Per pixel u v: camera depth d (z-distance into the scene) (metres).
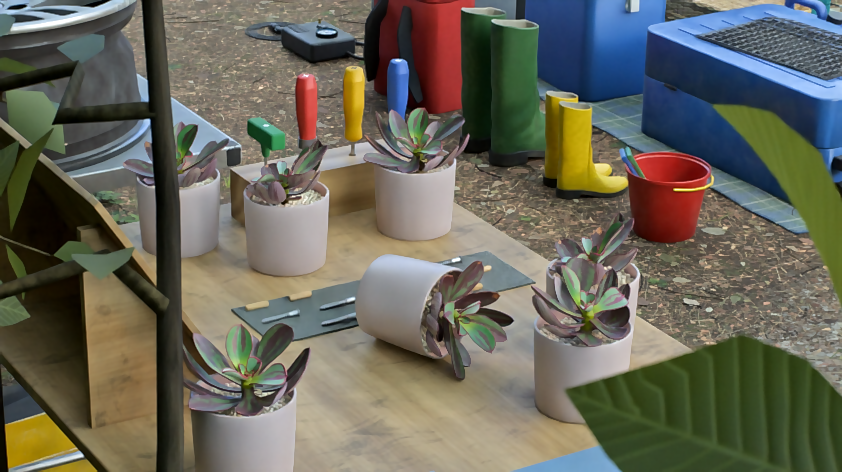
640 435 0.378
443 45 5.382
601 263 2.390
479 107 5.143
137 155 3.156
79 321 2.458
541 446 2.184
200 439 2.061
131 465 2.133
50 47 3.018
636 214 4.663
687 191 4.575
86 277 2.137
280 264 2.580
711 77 5.036
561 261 2.339
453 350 2.340
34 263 2.484
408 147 2.711
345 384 2.313
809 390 0.374
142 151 3.173
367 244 2.690
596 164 5.020
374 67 5.571
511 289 2.562
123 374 2.202
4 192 2.430
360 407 2.261
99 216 2.085
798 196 0.461
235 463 2.050
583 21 5.476
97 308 2.157
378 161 2.689
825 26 5.260
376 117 2.721
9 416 3.770
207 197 2.620
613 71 5.549
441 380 2.326
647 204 4.620
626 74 5.574
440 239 2.709
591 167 4.887
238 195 2.742
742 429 0.376
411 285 2.335
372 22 5.481
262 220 2.561
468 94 5.128
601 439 0.377
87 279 2.138
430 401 2.277
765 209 4.841
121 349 2.190
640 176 4.657
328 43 5.844
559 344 2.197
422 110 2.713
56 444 3.619
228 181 4.937
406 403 2.272
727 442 0.377
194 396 2.039
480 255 2.654
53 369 2.338
